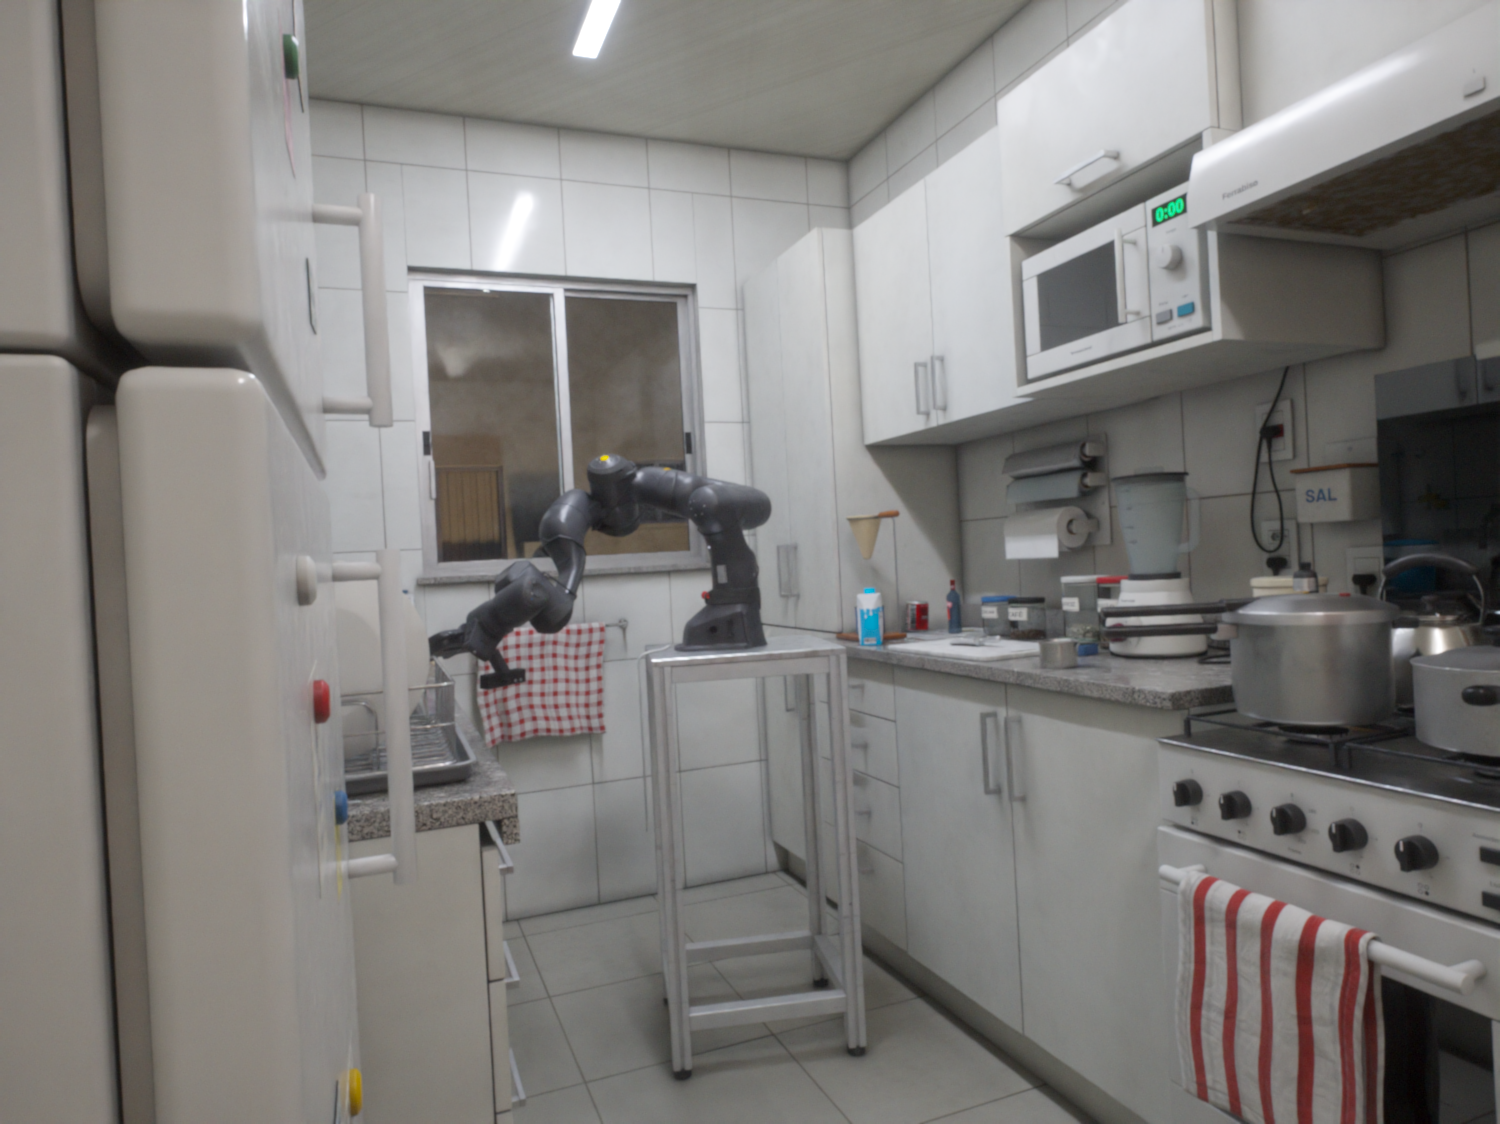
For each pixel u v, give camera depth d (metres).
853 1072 2.041
